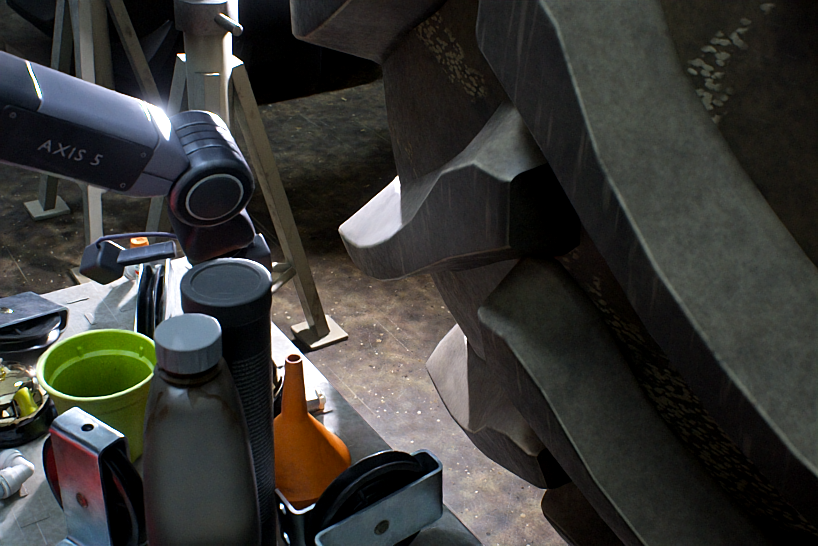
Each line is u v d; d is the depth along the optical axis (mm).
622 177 559
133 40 1940
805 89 515
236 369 601
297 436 754
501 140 666
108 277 710
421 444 1582
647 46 569
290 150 2538
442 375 1176
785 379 538
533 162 647
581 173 573
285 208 1629
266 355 615
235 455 532
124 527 683
